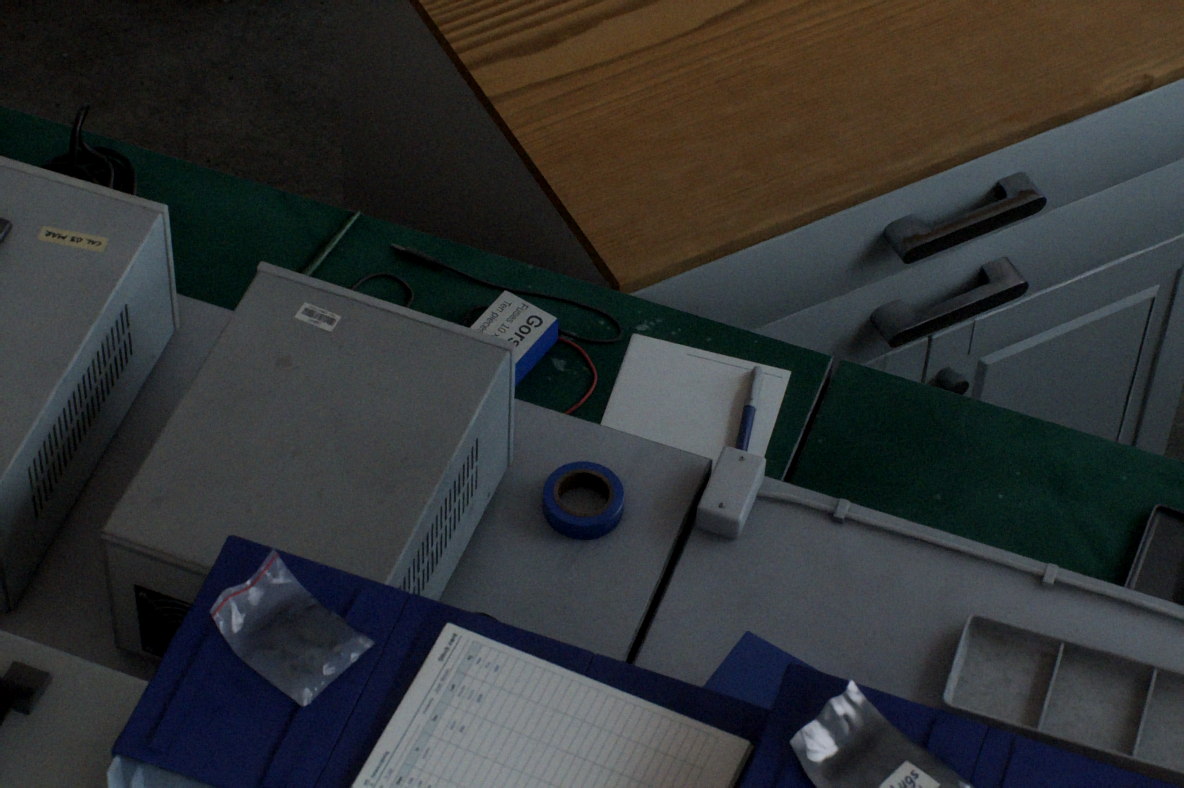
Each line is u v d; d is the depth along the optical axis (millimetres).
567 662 1840
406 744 1795
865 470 2823
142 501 2167
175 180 3010
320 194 4092
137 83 4204
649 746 1800
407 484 2184
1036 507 2804
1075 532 2788
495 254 2969
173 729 1800
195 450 2196
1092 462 2838
